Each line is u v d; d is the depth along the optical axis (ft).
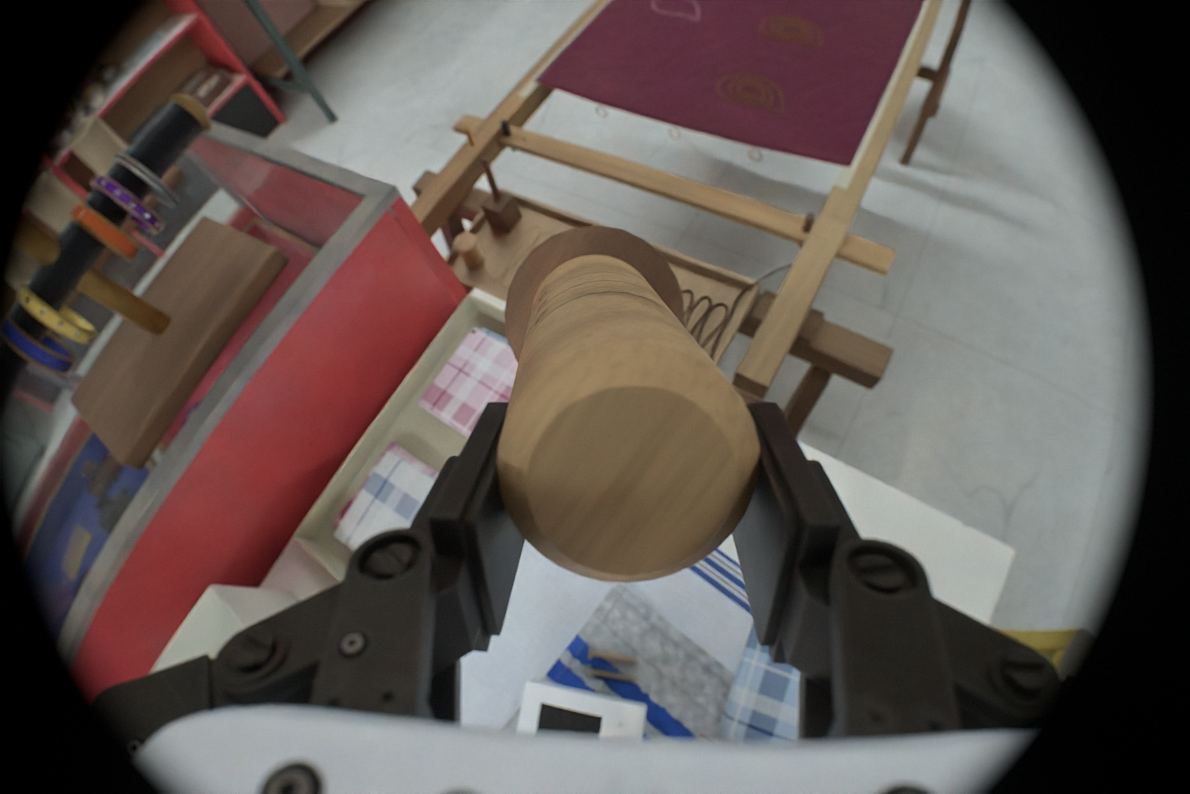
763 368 2.030
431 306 1.836
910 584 0.207
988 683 0.170
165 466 1.229
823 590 0.223
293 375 1.446
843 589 0.201
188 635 1.247
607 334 0.291
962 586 1.198
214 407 1.269
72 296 1.603
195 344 1.275
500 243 2.710
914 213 4.375
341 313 1.500
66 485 2.217
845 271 4.285
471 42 6.738
